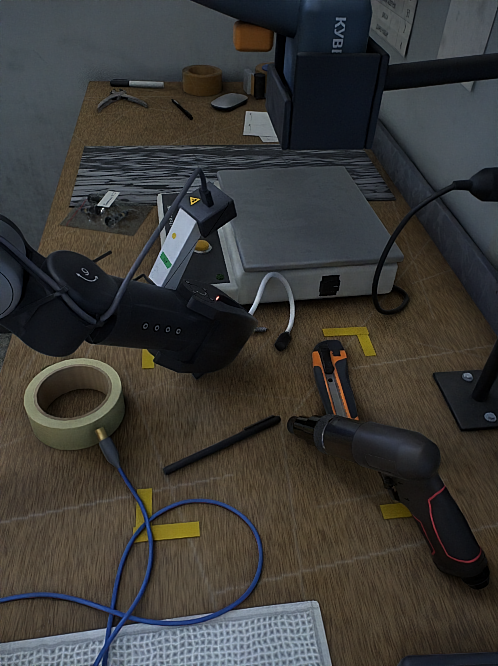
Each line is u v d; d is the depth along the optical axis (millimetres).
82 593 470
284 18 343
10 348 689
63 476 555
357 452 494
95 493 542
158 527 517
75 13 1378
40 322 438
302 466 576
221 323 573
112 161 1094
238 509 536
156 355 565
